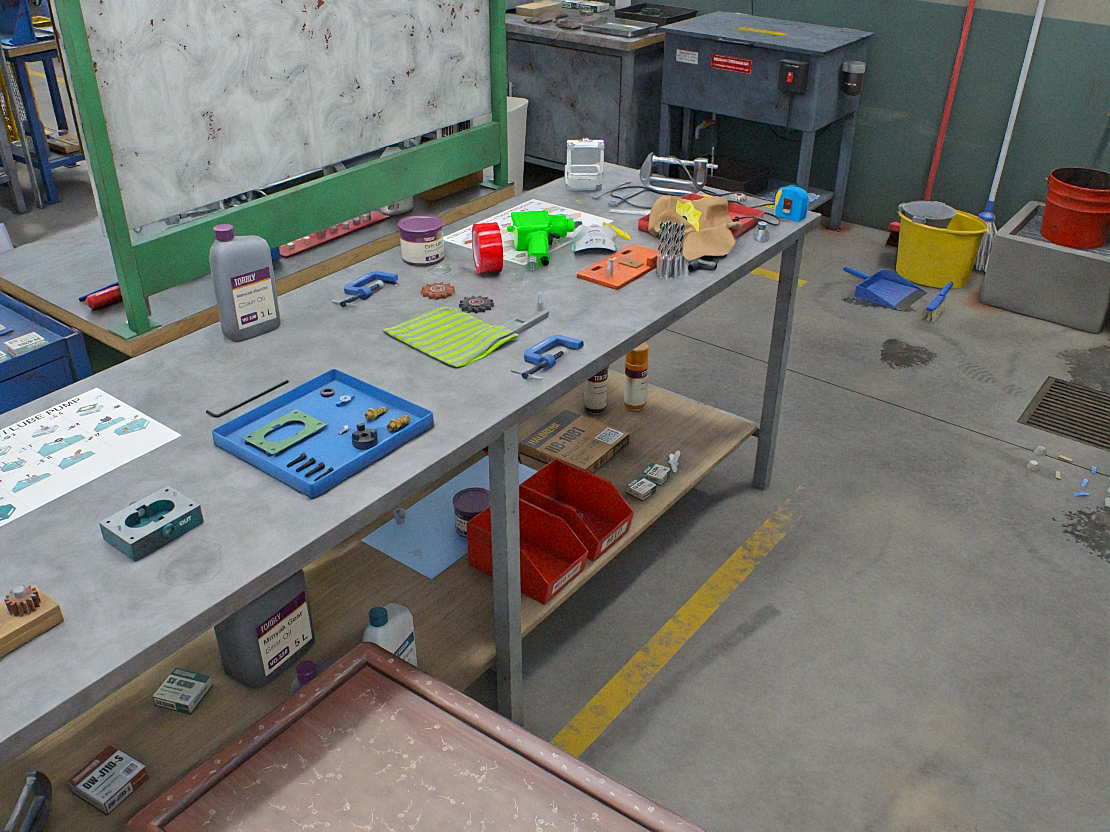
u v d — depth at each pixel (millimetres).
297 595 2065
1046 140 4254
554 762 1512
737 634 2521
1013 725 2271
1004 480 3094
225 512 1517
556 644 2488
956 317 4065
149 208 1969
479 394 1819
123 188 1911
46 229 4834
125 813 1806
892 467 3151
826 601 2625
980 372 3676
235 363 1913
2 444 1669
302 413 1736
